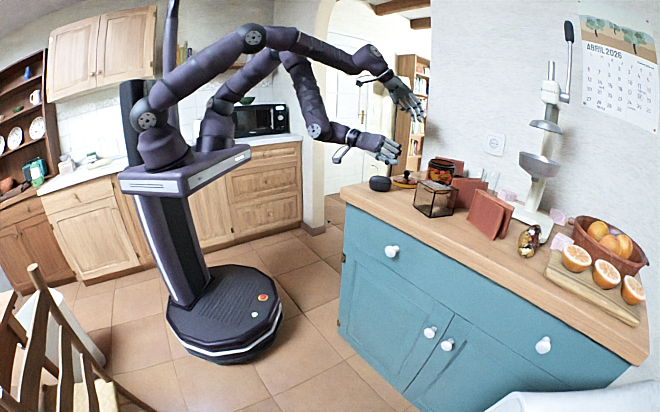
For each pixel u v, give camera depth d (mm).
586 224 469
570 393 155
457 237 491
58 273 1119
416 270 617
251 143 1647
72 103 1102
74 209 1052
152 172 581
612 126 367
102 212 1199
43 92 761
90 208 1131
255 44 515
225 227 1813
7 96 531
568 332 285
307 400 863
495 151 757
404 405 824
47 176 1057
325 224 2382
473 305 483
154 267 1617
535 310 352
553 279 328
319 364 1049
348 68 691
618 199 404
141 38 1074
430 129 977
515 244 459
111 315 1110
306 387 926
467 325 504
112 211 1220
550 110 388
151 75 1263
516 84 609
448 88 839
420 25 2521
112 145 1483
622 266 271
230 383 901
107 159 1183
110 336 965
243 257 1847
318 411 813
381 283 763
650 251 297
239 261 1797
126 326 1070
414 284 633
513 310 396
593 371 215
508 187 758
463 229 524
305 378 972
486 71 681
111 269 1343
